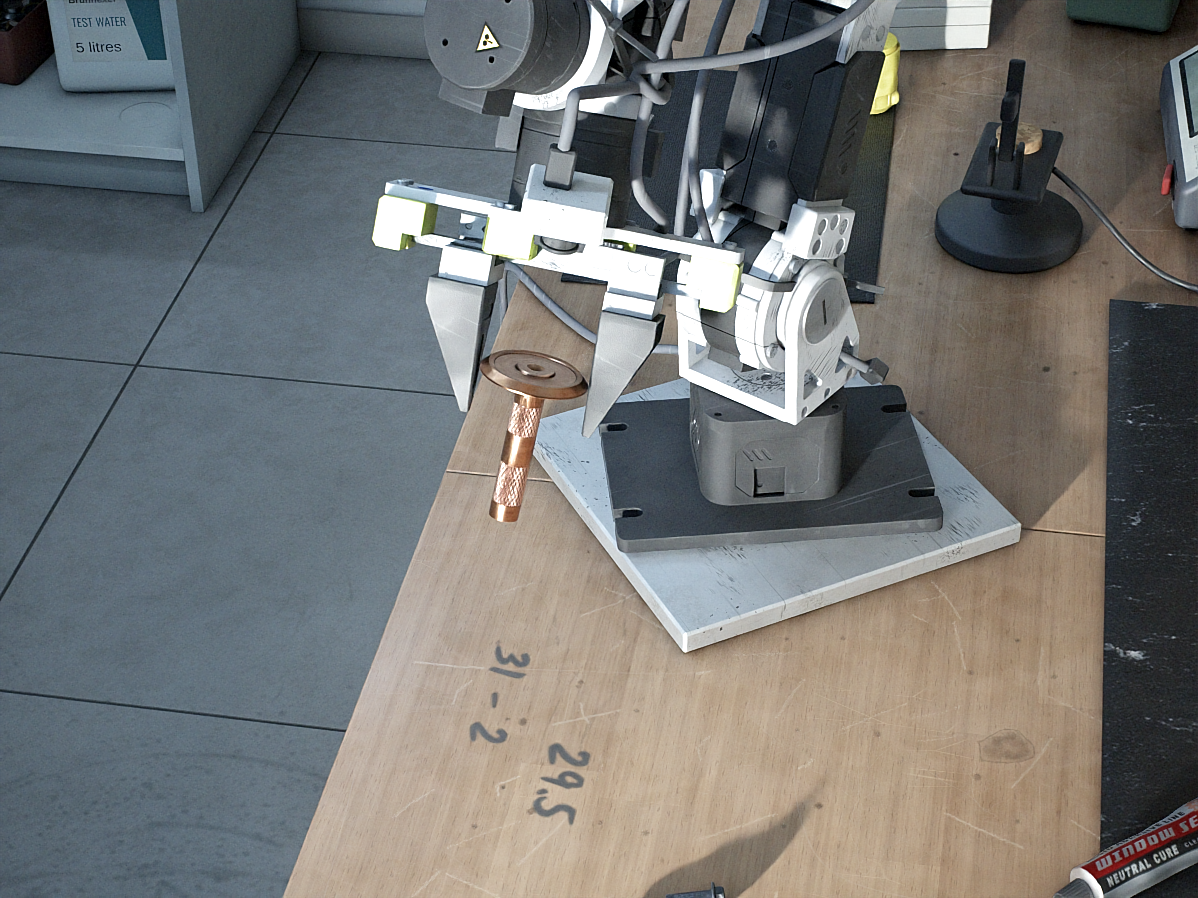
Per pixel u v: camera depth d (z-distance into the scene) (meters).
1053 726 1.208
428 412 2.916
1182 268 1.549
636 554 1.299
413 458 2.842
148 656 2.564
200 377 2.982
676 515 1.311
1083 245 1.573
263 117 3.516
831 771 1.184
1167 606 1.275
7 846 2.342
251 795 2.394
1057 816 1.157
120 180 3.342
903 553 1.297
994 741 1.199
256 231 3.259
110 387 2.967
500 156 3.415
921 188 1.634
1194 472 1.369
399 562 2.686
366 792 1.176
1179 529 1.327
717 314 1.246
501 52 0.985
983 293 1.528
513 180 1.074
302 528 2.737
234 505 2.773
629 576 1.298
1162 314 1.500
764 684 1.235
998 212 1.562
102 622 2.610
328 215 3.291
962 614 1.278
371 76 3.614
